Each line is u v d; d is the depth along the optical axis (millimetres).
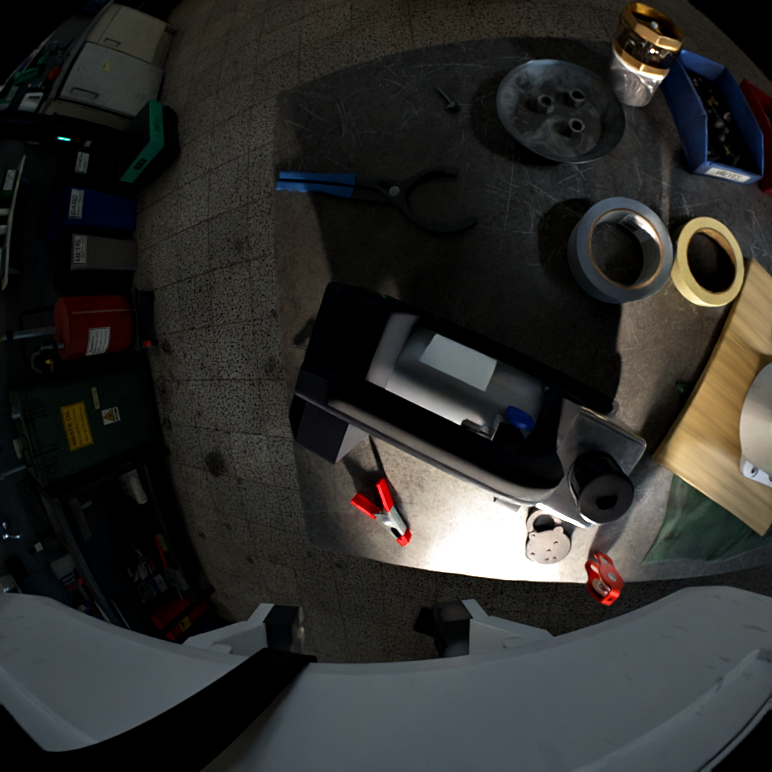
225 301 1513
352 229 386
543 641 54
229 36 1145
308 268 418
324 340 219
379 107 334
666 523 326
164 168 1494
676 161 233
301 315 437
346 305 208
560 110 259
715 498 285
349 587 1670
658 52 123
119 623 1351
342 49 1017
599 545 366
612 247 292
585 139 260
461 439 181
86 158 1151
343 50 1018
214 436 1751
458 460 182
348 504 482
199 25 1174
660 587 1083
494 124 299
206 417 1741
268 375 1514
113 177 1394
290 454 1576
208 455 1812
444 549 445
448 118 313
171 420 1880
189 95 1327
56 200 1201
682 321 280
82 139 905
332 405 201
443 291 368
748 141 150
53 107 734
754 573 863
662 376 301
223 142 1322
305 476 498
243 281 1450
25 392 1045
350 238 390
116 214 1498
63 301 1193
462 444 180
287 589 1870
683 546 320
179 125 1395
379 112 336
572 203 296
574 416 220
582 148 265
